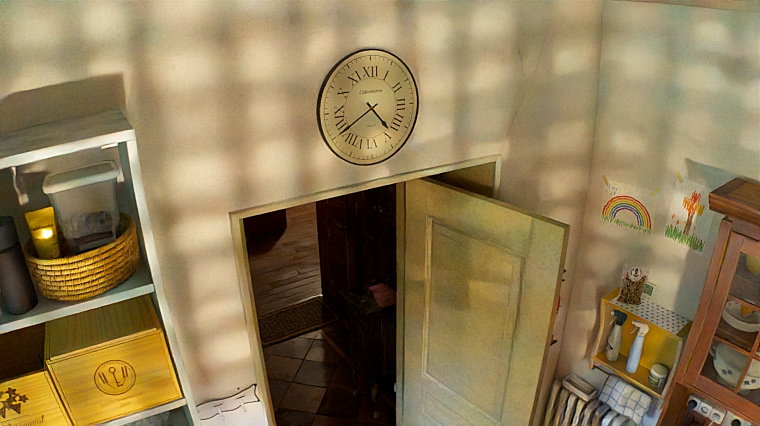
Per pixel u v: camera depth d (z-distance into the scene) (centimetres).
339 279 471.6
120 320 96.4
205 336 139.3
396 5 139.6
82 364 85.7
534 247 160.6
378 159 151.8
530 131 191.4
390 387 371.5
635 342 211.0
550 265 157.1
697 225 182.1
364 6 134.0
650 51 181.8
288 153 136.3
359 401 357.0
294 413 344.5
